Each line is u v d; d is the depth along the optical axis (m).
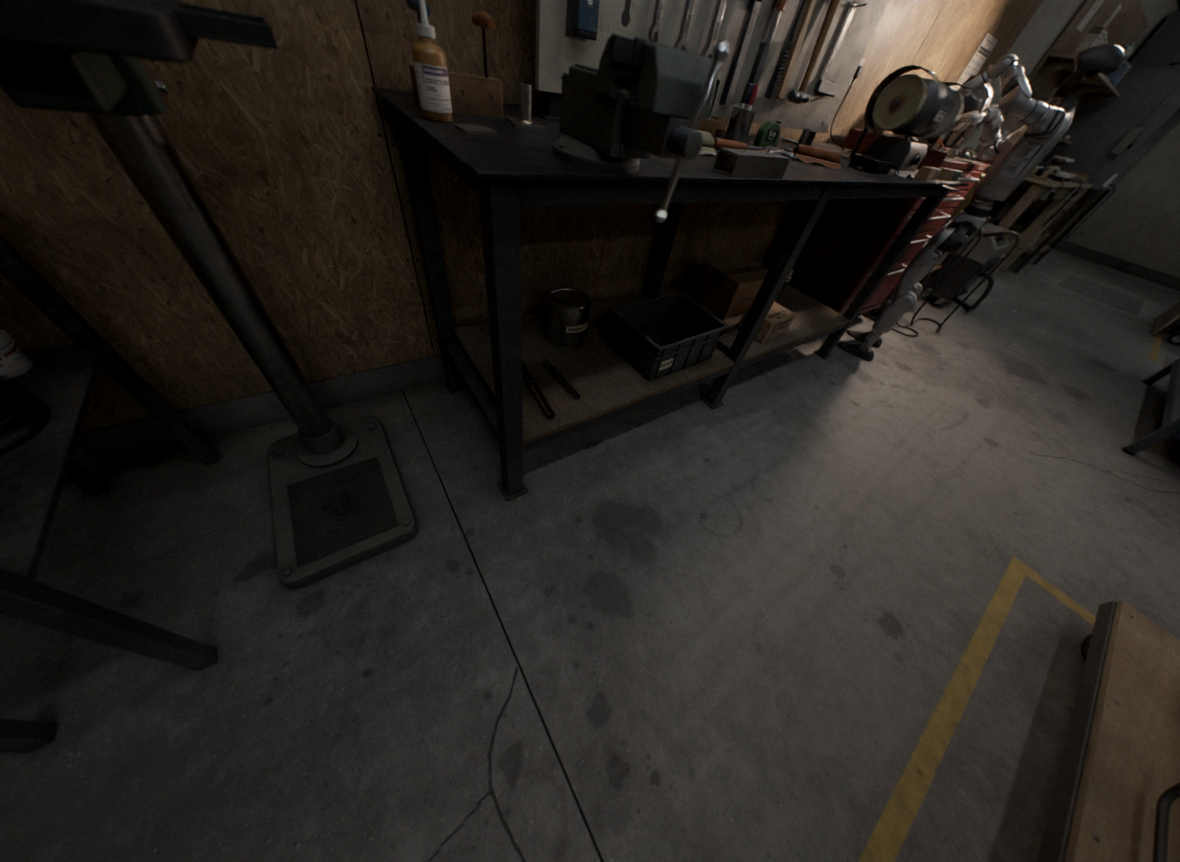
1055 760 0.865
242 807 0.625
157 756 0.649
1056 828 0.671
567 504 1.138
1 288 0.708
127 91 0.496
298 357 1.088
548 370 1.197
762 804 0.731
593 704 0.800
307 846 0.607
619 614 0.937
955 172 1.392
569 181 0.585
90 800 0.605
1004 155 1.492
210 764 0.652
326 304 1.037
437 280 1.095
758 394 1.710
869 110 1.317
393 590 0.893
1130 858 0.633
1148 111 3.226
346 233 0.955
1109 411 2.156
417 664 0.799
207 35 0.390
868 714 0.870
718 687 0.860
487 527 1.044
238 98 0.718
